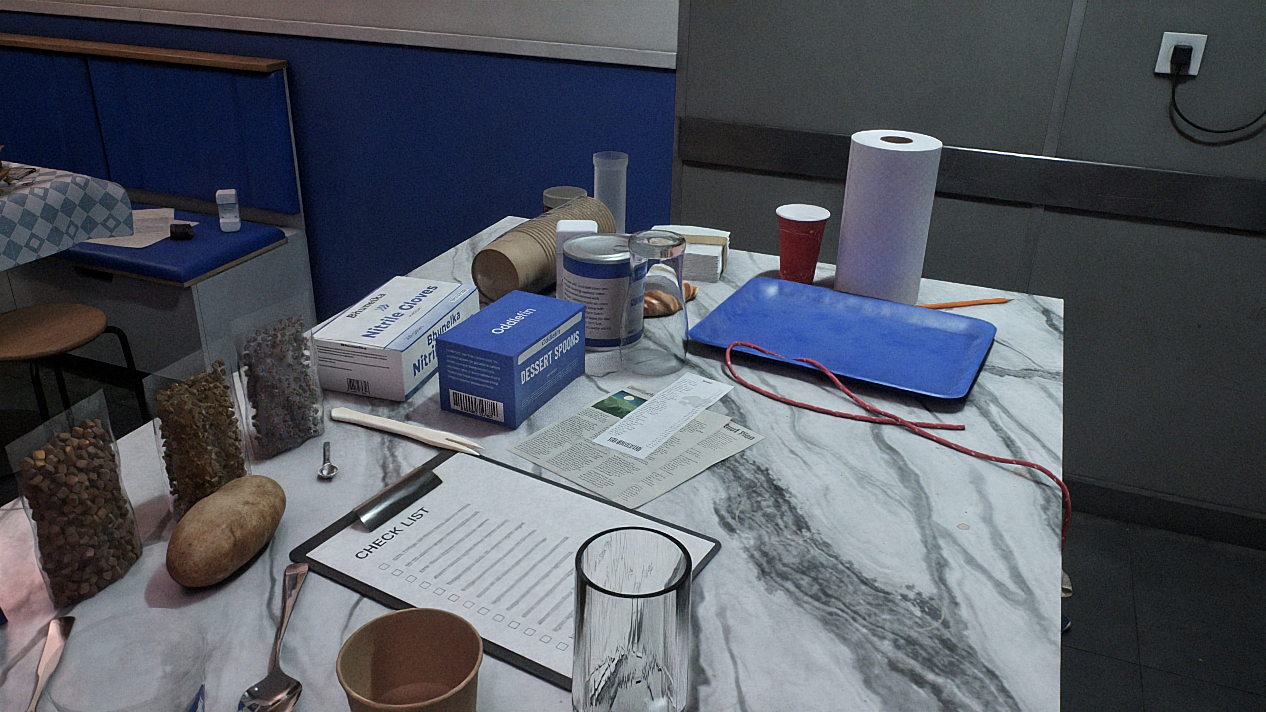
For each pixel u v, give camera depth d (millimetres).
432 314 1200
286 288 3139
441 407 1119
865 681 752
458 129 2838
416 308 1215
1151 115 2176
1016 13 2195
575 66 2630
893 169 1336
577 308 1165
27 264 2987
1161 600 2272
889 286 1408
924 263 2495
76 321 2422
